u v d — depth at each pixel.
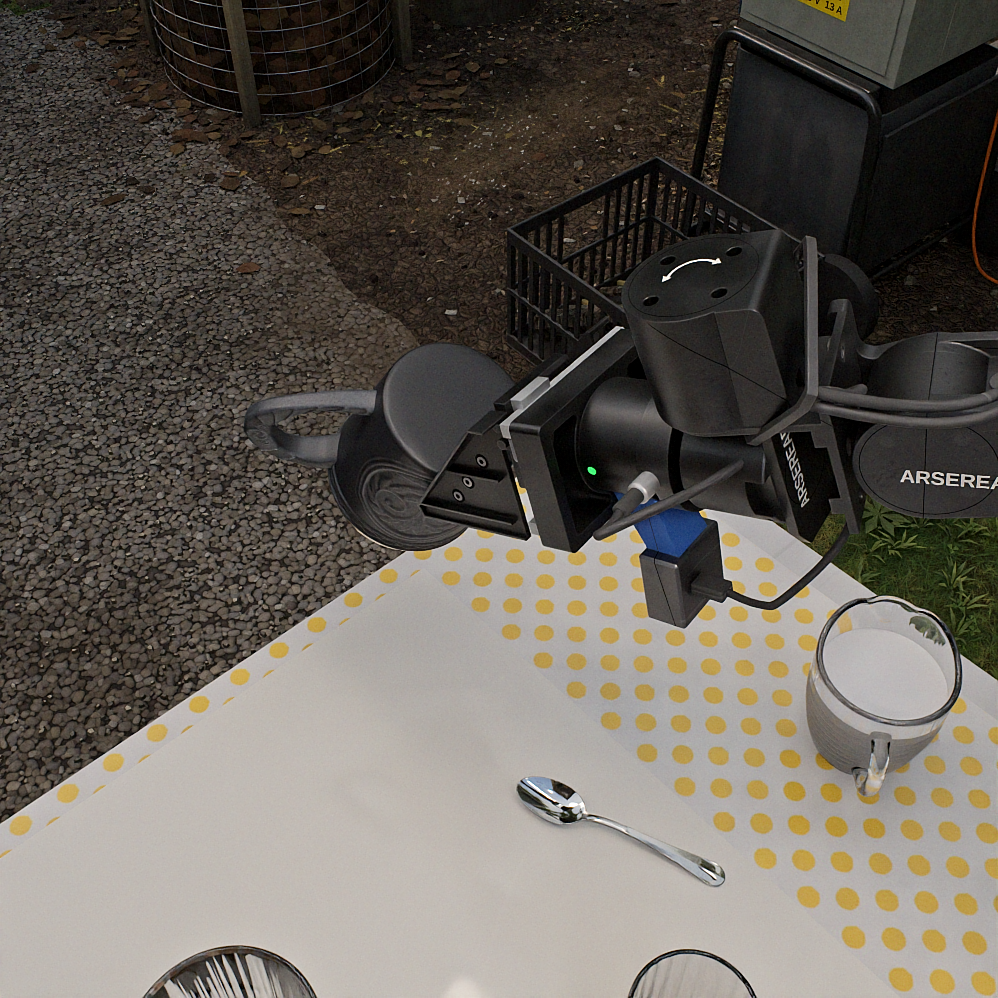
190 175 2.602
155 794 0.762
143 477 1.983
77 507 1.941
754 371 0.461
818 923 0.702
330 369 2.165
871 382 0.497
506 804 0.755
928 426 0.434
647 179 2.577
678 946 0.692
